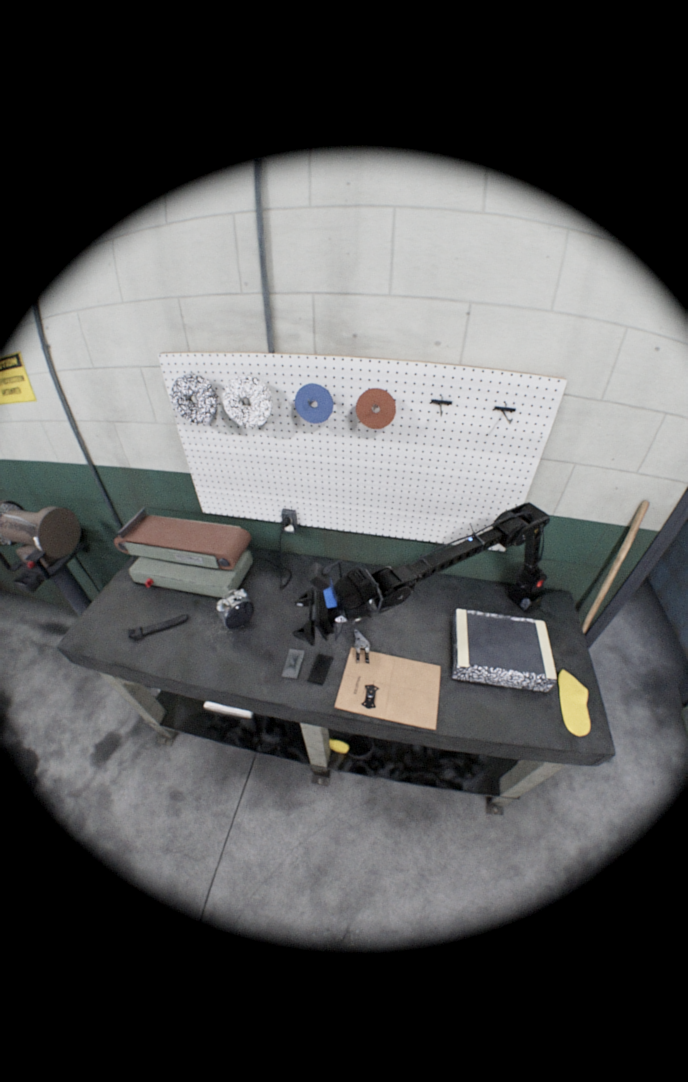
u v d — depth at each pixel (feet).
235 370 3.352
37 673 6.422
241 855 4.519
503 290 2.591
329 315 2.961
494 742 3.129
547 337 2.751
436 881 4.325
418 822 4.928
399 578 2.522
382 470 3.809
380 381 3.198
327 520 4.416
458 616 3.908
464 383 3.072
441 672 3.668
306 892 4.207
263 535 4.913
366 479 3.920
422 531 4.261
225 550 4.014
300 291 2.863
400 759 5.054
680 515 3.496
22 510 4.674
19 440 4.534
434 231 2.406
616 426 3.099
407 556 4.686
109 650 3.733
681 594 7.491
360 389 3.279
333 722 3.422
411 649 3.871
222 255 2.737
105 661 3.630
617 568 3.913
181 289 2.969
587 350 2.742
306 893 4.197
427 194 2.233
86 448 4.429
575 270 2.370
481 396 3.118
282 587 4.489
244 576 4.624
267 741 5.204
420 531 4.266
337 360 3.138
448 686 3.551
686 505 3.405
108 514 5.230
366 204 2.350
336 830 4.837
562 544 4.106
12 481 5.160
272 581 4.589
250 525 4.830
